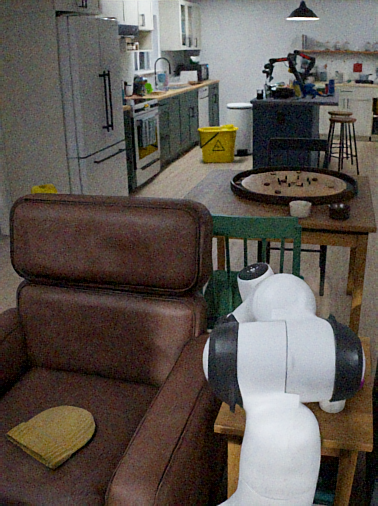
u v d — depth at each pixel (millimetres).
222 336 681
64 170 4212
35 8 3792
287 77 8583
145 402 1556
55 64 3898
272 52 8495
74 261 1643
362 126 7985
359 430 1248
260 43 8492
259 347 663
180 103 6915
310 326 688
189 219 1559
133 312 1634
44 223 1666
